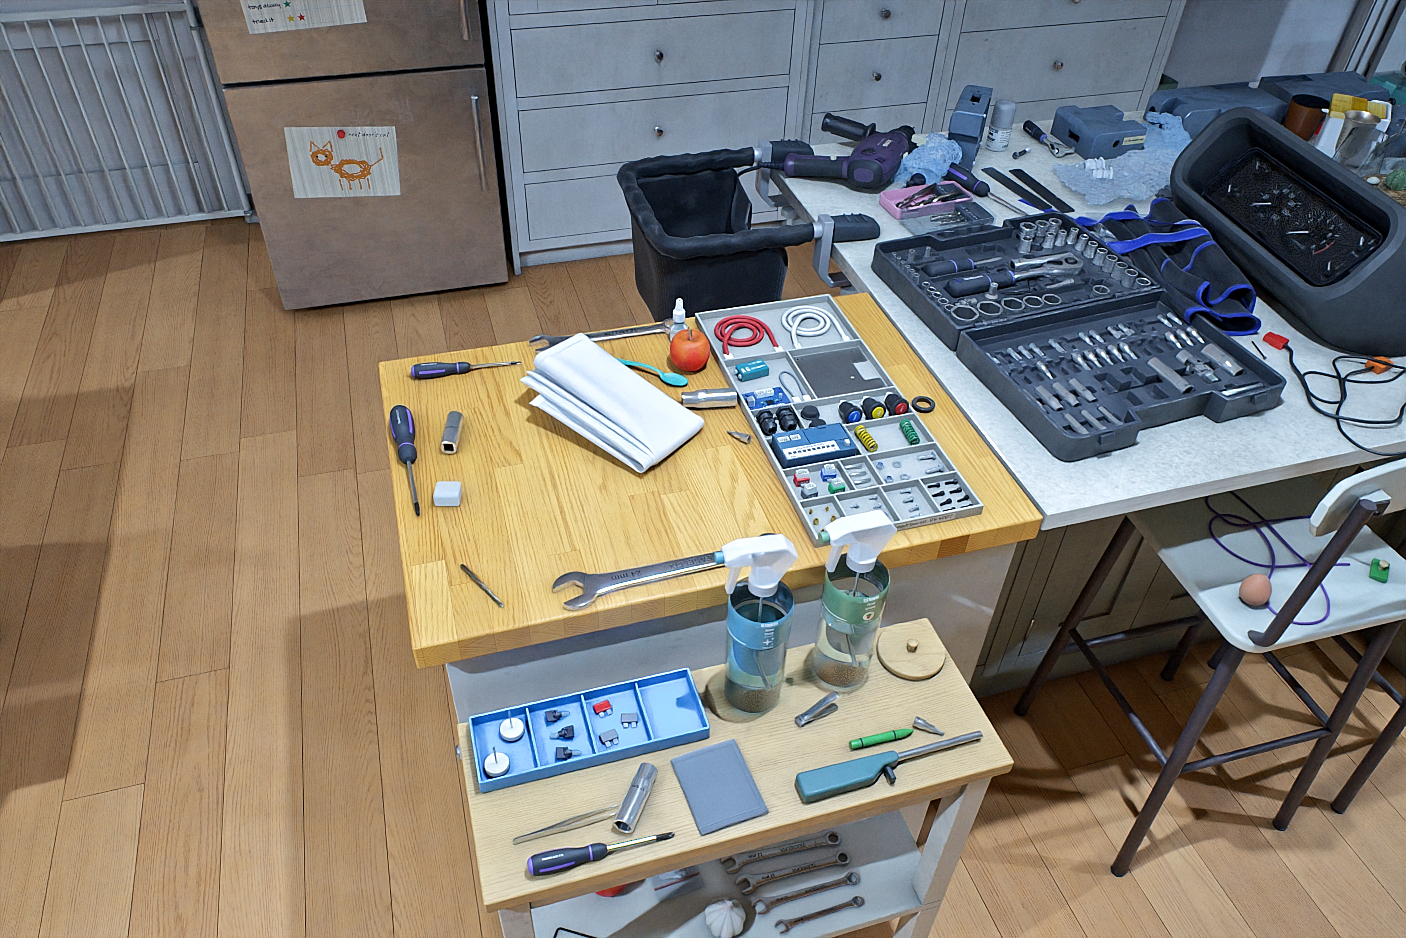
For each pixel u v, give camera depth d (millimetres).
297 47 2714
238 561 2455
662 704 1242
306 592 2388
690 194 2052
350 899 1849
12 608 2329
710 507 1314
